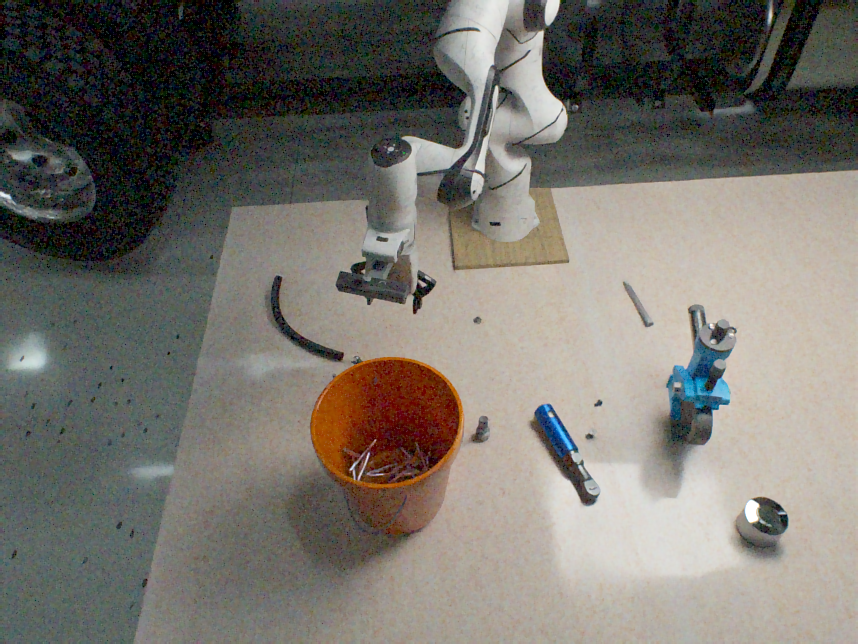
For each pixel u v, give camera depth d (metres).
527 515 1.293
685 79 3.006
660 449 1.379
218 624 1.177
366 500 1.121
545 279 1.706
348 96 3.905
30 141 2.743
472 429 1.422
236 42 4.131
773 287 1.666
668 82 2.752
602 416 1.434
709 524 1.272
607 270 1.721
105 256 2.804
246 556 1.255
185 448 1.411
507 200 1.691
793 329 1.577
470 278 1.715
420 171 1.156
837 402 1.442
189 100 2.934
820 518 1.274
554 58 3.142
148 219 2.597
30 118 2.717
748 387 1.473
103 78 2.302
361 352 1.567
